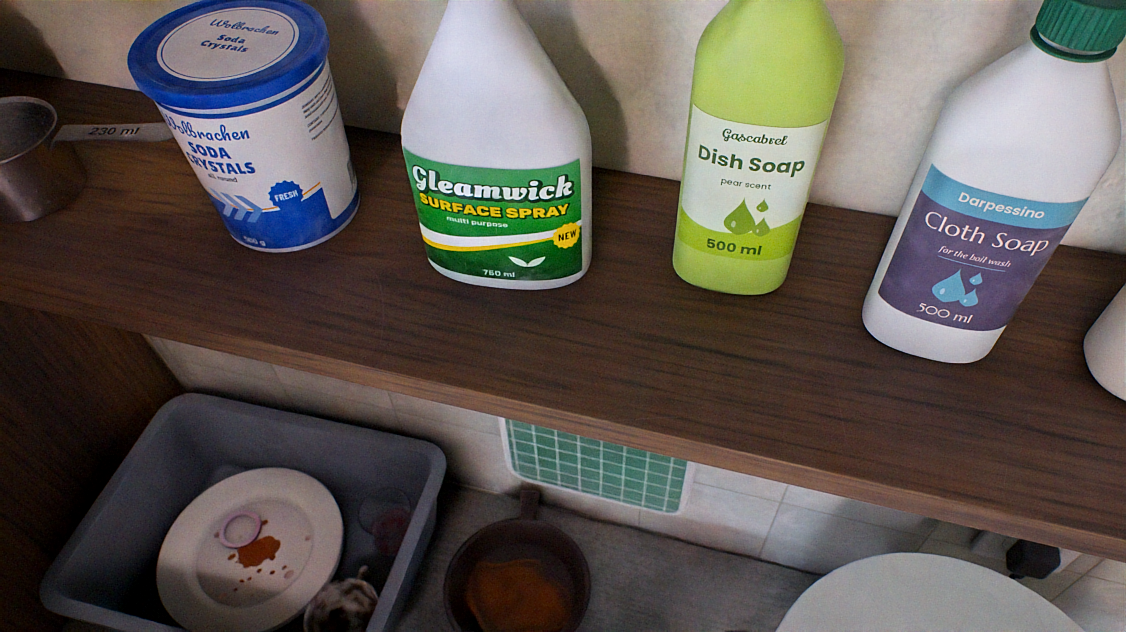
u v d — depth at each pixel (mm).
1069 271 498
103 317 503
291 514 985
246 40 452
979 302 409
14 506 823
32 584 868
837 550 891
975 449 418
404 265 512
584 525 993
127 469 908
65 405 861
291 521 979
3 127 562
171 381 1020
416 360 462
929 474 409
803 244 518
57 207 549
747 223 440
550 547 959
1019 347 460
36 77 659
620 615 920
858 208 541
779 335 469
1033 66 328
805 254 512
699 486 867
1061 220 363
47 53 646
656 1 468
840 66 373
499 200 435
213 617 893
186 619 891
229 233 534
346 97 593
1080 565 779
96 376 896
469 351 466
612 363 458
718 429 428
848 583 628
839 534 863
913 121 481
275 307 490
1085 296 485
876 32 446
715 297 489
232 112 430
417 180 441
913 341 446
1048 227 366
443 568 960
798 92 373
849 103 484
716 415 434
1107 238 506
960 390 442
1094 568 776
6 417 792
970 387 443
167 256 521
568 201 439
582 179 435
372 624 790
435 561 966
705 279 483
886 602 613
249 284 503
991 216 369
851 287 493
